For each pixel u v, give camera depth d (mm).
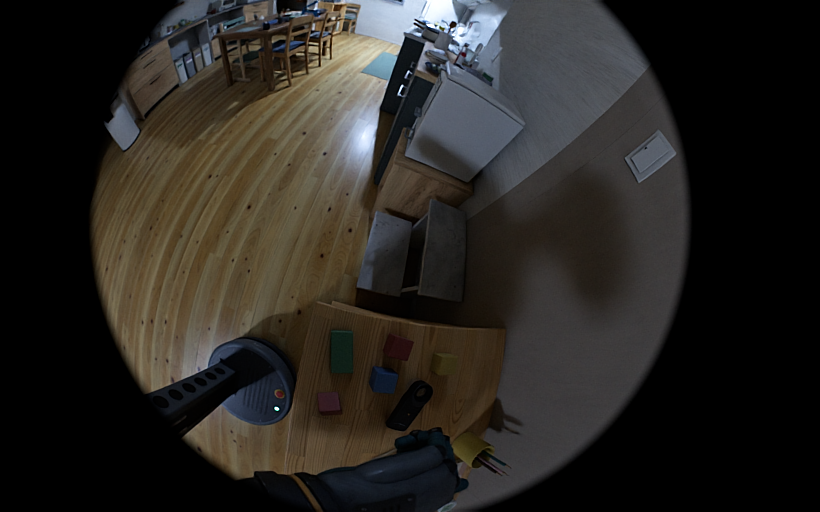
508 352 351
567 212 327
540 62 434
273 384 495
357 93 1797
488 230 632
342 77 1892
